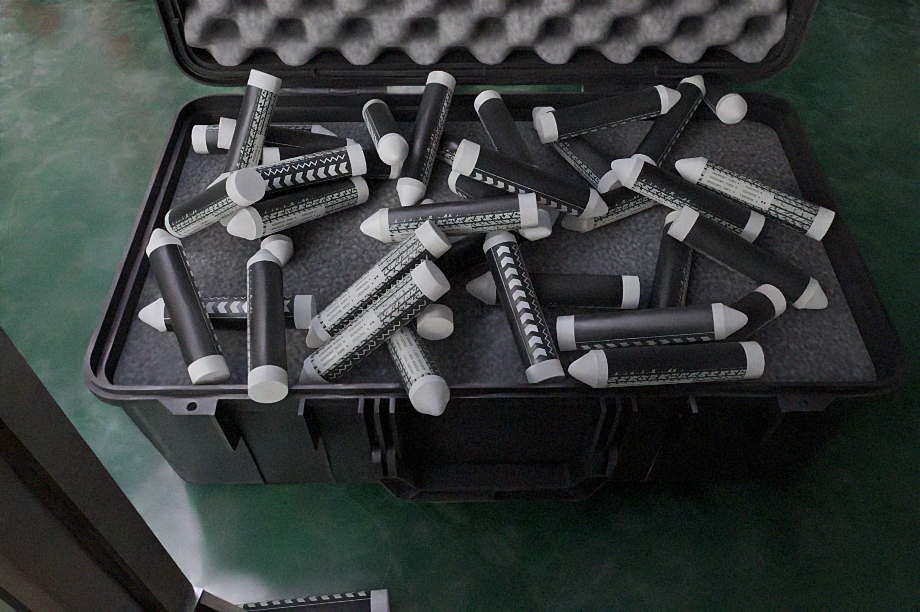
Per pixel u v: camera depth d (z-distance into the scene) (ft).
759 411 1.581
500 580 1.750
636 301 1.657
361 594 1.664
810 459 1.786
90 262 2.373
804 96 2.895
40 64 3.043
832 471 1.919
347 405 1.513
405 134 2.091
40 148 2.718
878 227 2.458
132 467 1.932
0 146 2.726
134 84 2.957
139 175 2.626
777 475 1.845
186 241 1.840
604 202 1.764
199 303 1.564
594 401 1.506
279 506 1.865
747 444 1.712
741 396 1.495
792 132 2.034
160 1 1.937
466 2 1.997
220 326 1.630
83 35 3.174
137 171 2.639
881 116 2.818
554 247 1.823
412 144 1.903
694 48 2.062
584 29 2.004
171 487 1.898
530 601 1.720
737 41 2.051
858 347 1.636
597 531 1.823
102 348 1.591
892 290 2.291
